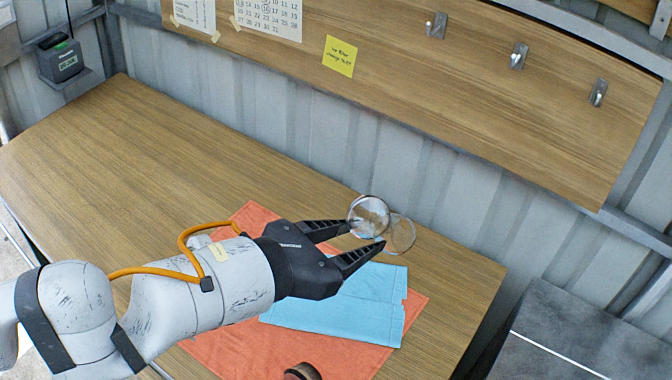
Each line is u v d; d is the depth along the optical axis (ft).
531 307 3.001
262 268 1.303
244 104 4.435
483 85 2.665
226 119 4.642
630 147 2.287
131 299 1.179
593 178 2.542
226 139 4.231
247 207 3.641
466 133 2.926
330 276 1.451
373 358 2.787
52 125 4.244
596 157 2.460
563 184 2.695
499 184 3.243
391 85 3.053
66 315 0.888
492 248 3.670
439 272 3.316
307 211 3.663
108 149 4.026
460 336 2.932
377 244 1.734
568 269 3.319
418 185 3.737
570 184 2.664
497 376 2.613
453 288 3.218
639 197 2.596
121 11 4.508
